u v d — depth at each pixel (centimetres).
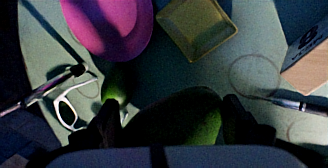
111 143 15.4
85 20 46.4
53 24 51.9
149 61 45.1
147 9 38.7
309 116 36.5
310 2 30.3
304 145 38.8
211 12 35.6
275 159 9.6
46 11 51.2
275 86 36.8
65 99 59.9
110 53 46.2
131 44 43.4
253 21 34.1
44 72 60.8
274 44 34.2
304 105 35.0
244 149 10.4
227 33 35.0
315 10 30.4
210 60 39.6
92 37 46.9
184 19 37.9
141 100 50.3
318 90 34.3
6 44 196.3
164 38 41.6
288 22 32.3
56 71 58.5
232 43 36.8
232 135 15.0
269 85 37.1
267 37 34.2
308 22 31.3
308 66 26.0
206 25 36.8
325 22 27.9
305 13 31.0
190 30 38.2
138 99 50.5
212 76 40.7
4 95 234.5
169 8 37.2
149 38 40.6
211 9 35.4
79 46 51.4
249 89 38.8
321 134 36.9
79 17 46.2
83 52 51.6
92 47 47.5
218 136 45.6
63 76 48.1
